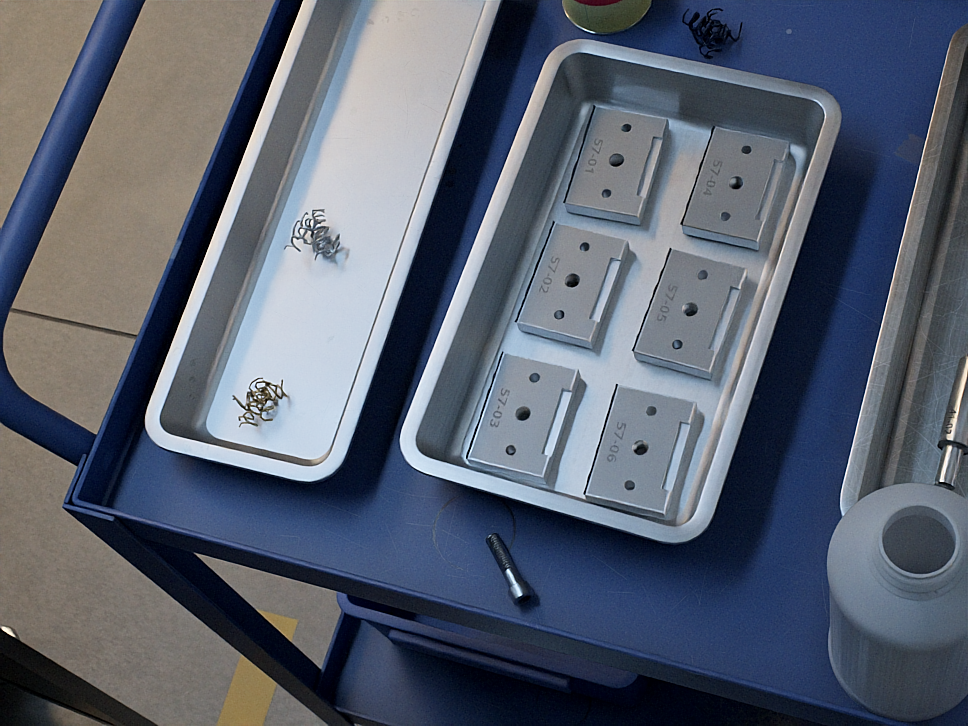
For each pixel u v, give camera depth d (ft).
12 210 3.759
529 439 3.754
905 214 3.856
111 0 3.920
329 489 3.854
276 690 6.456
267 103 4.107
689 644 3.583
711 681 3.467
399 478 3.834
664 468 3.676
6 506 6.939
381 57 4.245
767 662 3.541
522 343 3.892
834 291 3.817
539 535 3.728
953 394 3.617
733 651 3.561
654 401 3.736
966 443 3.569
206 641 6.576
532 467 3.729
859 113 3.969
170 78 7.576
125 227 7.331
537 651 5.593
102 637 6.657
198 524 3.878
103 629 6.669
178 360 3.892
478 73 4.190
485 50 4.066
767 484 3.680
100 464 3.894
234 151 4.178
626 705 5.450
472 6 4.253
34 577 6.802
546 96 3.941
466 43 4.216
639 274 3.905
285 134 4.141
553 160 4.025
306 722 6.390
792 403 3.738
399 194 4.092
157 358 4.039
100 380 7.077
